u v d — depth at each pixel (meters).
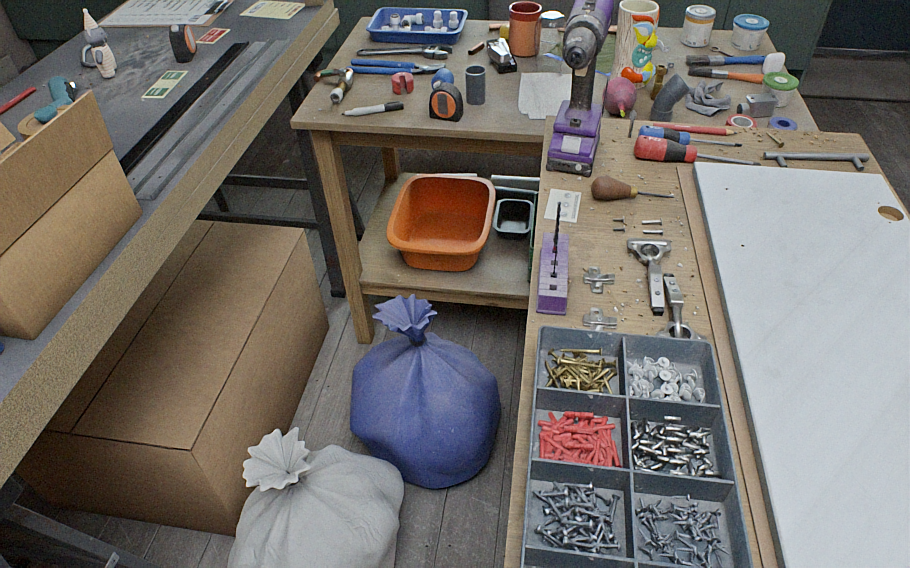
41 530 0.815
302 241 1.573
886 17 2.985
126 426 1.152
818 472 0.558
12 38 3.105
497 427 1.570
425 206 1.788
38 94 1.214
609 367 0.677
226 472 1.259
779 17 2.520
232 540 1.370
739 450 0.597
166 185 0.967
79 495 1.355
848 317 0.695
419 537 1.367
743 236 0.802
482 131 1.211
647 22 1.228
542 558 0.510
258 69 1.262
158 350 1.288
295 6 1.523
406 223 1.697
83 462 1.226
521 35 1.413
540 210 0.888
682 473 0.555
